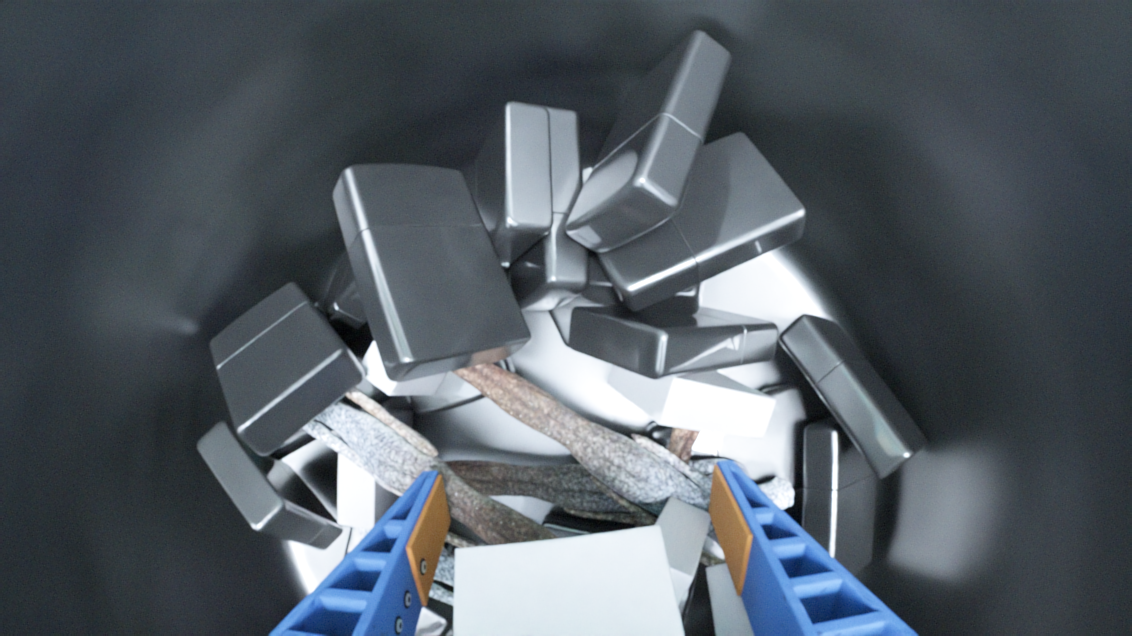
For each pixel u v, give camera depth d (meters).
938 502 0.139
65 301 0.100
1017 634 0.096
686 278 0.133
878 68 0.102
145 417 0.131
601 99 0.159
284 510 0.126
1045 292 0.094
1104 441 0.083
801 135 0.137
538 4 0.122
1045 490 0.099
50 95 0.076
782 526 0.095
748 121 0.146
